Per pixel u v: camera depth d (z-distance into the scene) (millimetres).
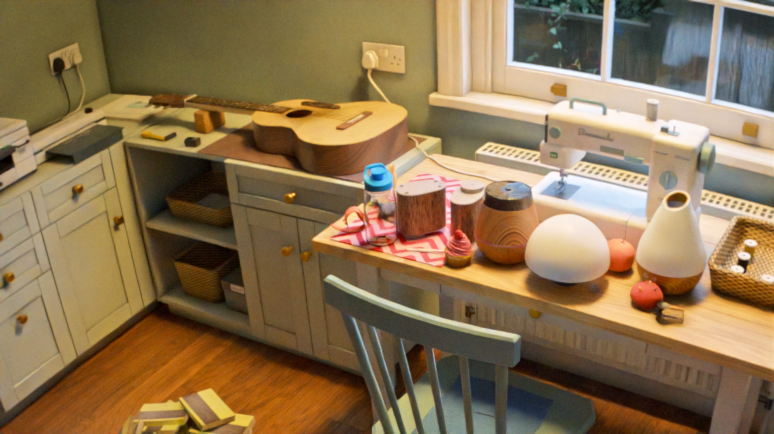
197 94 2938
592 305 1760
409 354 2912
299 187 2395
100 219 2728
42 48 2776
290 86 2716
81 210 2631
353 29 2467
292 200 2394
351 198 2324
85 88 3033
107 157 2649
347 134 2325
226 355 2942
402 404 1984
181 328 3084
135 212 2853
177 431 2464
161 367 2903
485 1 2260
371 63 2474
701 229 2018
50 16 2746
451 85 2406
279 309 2746
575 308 1753
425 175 2264
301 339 2765
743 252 1827
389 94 2551
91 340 2865
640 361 2526
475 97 2417
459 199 1906
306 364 2886
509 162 2358
